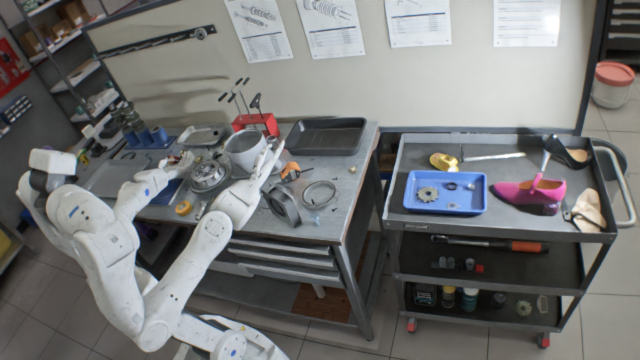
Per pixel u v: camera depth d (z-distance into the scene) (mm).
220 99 1400
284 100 1569
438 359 1566
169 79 1683
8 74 2991
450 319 1505
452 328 1653
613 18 2349
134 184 1277
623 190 978
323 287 1817
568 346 1416
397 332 1716
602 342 1369
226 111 1725
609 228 941
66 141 3692
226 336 1302
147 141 1813
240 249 1368
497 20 1048
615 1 2237
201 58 1535
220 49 1471
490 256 1349
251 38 1386
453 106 1331
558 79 1109
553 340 1459
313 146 1453
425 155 1381
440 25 1126
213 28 1399
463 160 1286
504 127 1315
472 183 1218
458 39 1142
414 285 1525
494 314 1485
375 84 1373
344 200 1200
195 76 1621
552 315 1397
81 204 667
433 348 1610
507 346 1512
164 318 804
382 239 1966
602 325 1422
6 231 3081
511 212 1090
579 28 965
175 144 1772
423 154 1388
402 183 1306
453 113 1353
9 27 2896
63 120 3638
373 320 1795
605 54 2661
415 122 1440
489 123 1329
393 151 1910
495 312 1490
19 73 3097
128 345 2022
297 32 1313
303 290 1834
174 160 1663
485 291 1574
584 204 967
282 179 1313
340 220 1142
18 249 2738
